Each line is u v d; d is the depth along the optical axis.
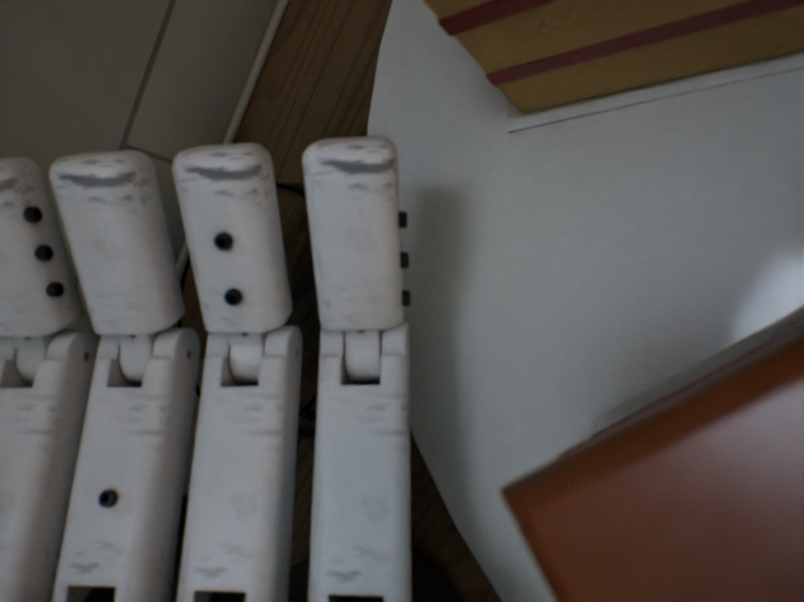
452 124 0.111
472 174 0.108
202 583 0.074
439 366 0.109
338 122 0.244
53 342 0.091
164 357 0.088
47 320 0.087
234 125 0.283
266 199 0.078
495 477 0.100
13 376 0.090
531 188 0.100
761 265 0.078
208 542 0.076
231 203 0.075
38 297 0.085
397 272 0.080
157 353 0.088
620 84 0.087
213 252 0.079
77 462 0.082
